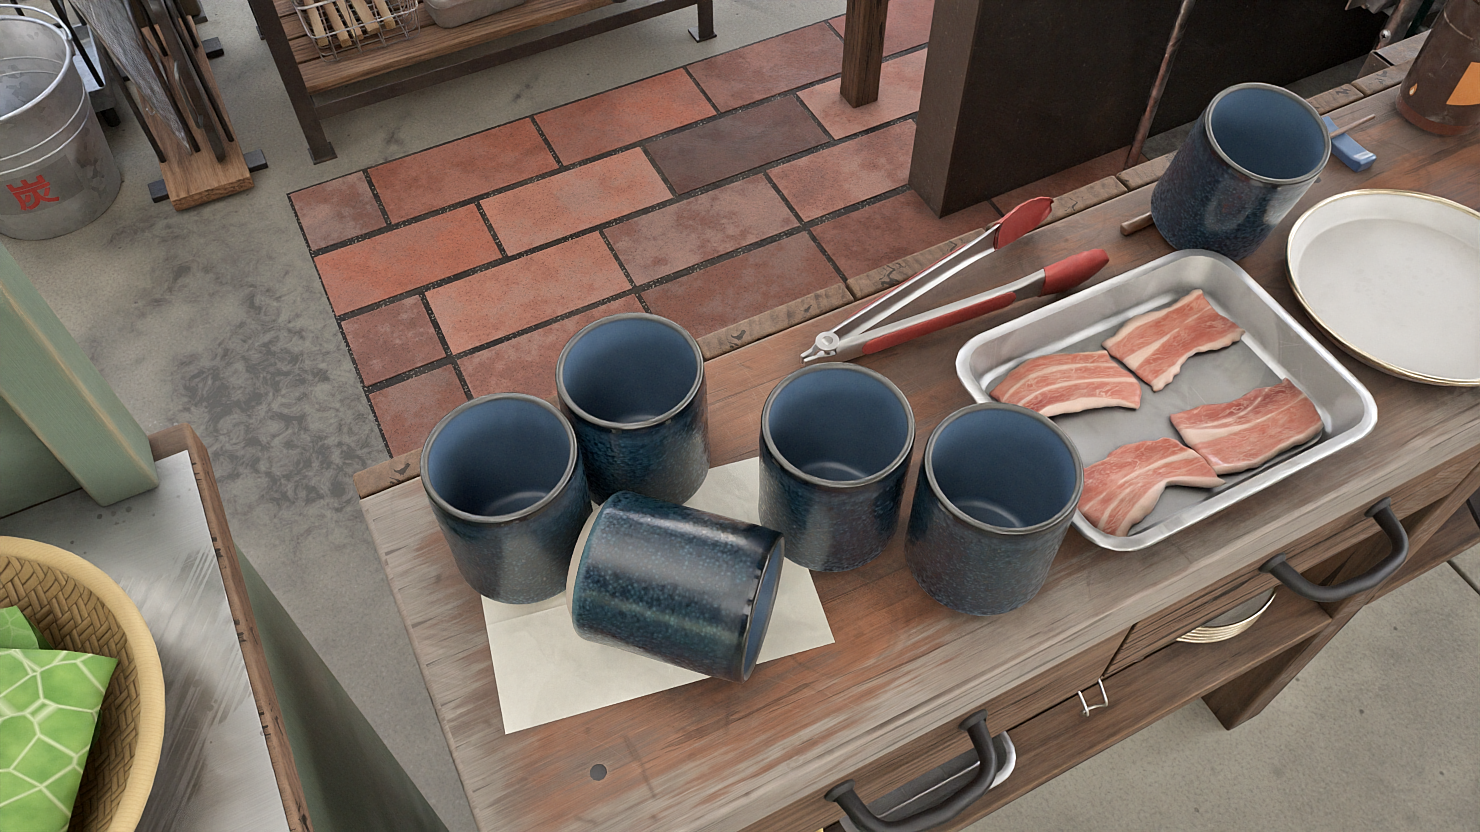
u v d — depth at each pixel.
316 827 0.584
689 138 1.921
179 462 0.589
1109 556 0.643
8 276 0.469
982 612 0.607
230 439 1.571
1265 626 1.071
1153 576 0.635
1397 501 0.823
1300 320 0.743
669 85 2.004
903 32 2.086
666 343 0.633
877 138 1.918
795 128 1.934
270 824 0.481
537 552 0.578
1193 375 0.712
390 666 1.374
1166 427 0.689
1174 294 0.749
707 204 1.830
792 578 0.636
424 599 0.631
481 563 0.582
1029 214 0.778
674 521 0.569
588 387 0.649
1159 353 0.716
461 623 0.622
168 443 0.597
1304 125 0.719
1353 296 0.749
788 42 2.072
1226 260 0.734
